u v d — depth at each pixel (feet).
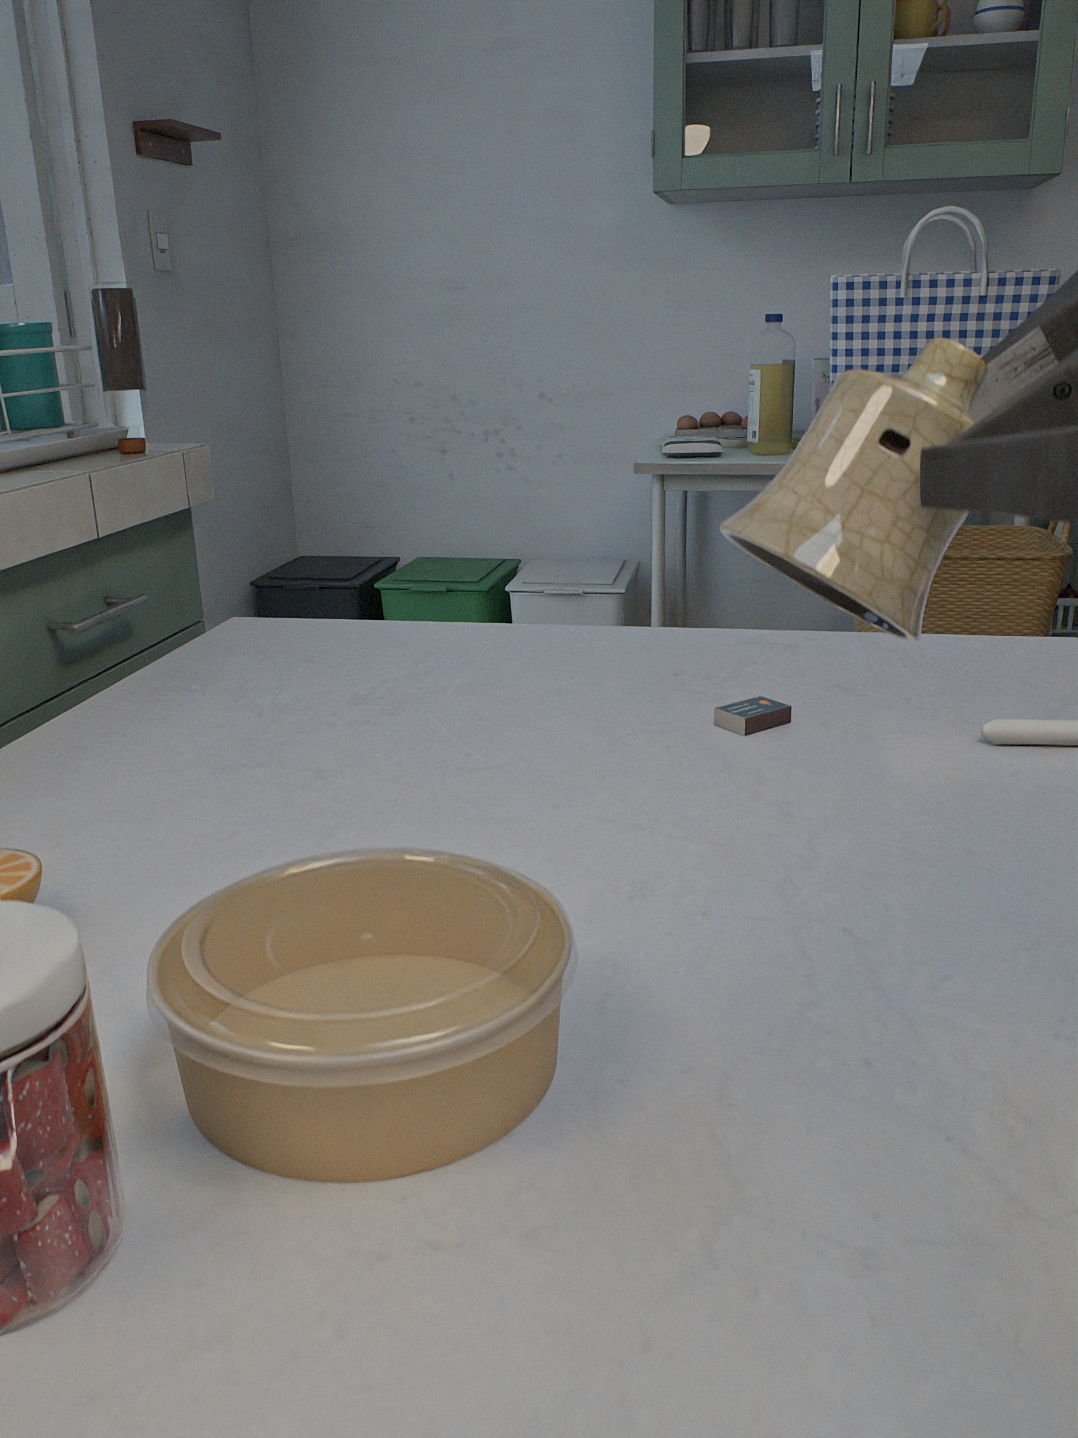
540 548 10.270
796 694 3.487
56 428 4.581
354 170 9.571
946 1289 1.376
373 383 10.103
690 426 9.066
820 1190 1.536
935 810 2.670
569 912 2.262
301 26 9.300
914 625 1.207
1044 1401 1.232
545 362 9.752
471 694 3.565
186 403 8.679
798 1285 1.387
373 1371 1.289
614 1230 1.478
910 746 3.057
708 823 2.634
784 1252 1.437
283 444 10.345
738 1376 1.271
